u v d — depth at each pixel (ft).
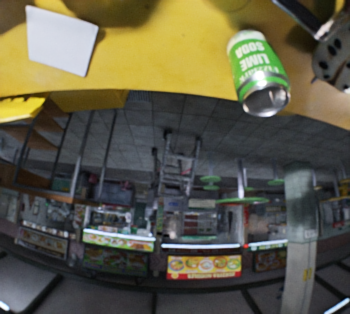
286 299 6.525
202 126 6.046
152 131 6.688
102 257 13.926
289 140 6.308
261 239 23.400
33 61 0.733
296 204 8.040
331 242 15.525
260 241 23.285
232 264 14.340
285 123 5.171
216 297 12.124
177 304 11.292
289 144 6.662
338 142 5.736
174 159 9.784
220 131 6.275
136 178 15.789
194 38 0.662
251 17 0.511
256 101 0.541
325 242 15.558
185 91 1.032
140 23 0.597
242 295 12.059
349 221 16.541
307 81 0.764
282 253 14.790
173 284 14.082
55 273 11.833
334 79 0.529
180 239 26.242
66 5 0.463
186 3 0.499
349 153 6.612
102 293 11.452
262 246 15.802
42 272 11.729
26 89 0.965
